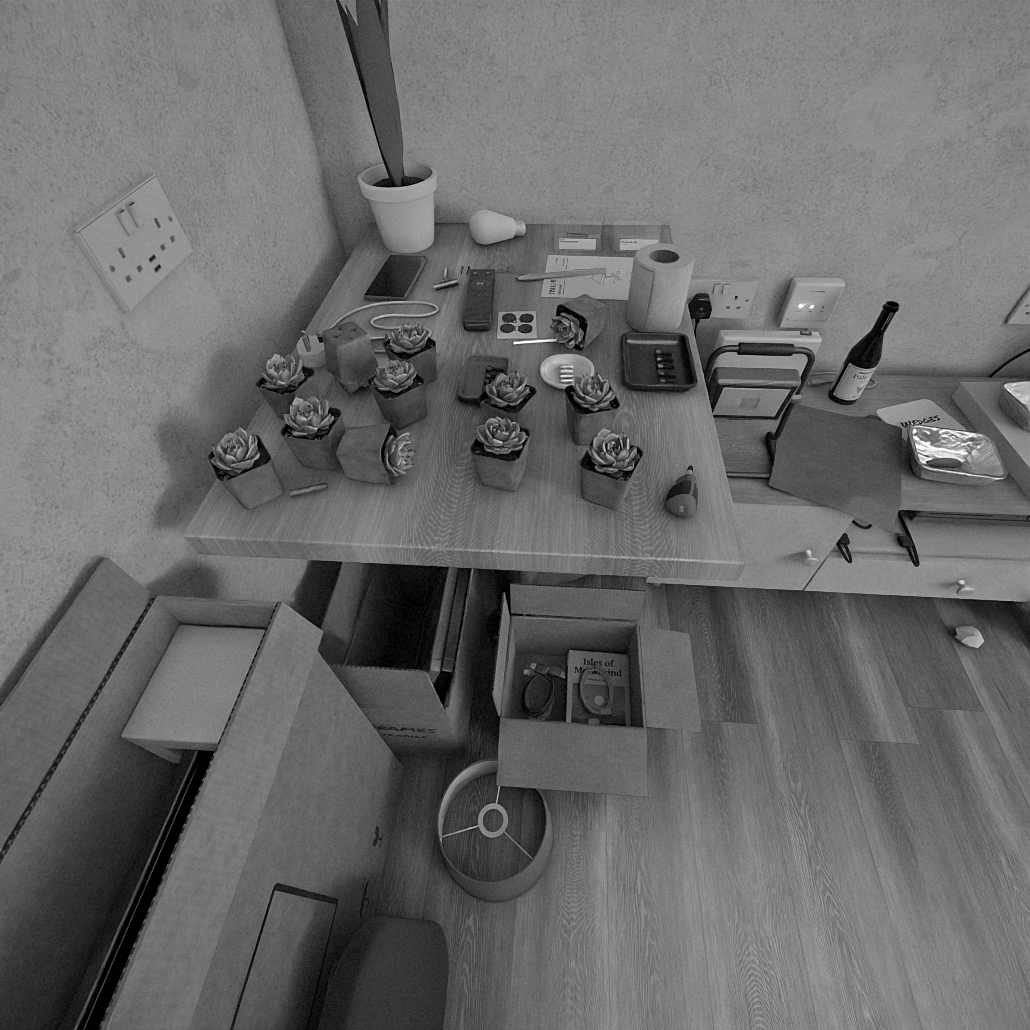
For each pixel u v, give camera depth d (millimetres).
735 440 1116
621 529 572
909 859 1004
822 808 1060
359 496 609
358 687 832
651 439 660
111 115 549
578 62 868
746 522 1082
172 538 663
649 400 707
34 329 479
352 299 889
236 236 764
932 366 1245
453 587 951
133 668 570
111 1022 376
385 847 1020
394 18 843
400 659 1268
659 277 735
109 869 550
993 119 885
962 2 783
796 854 1012
